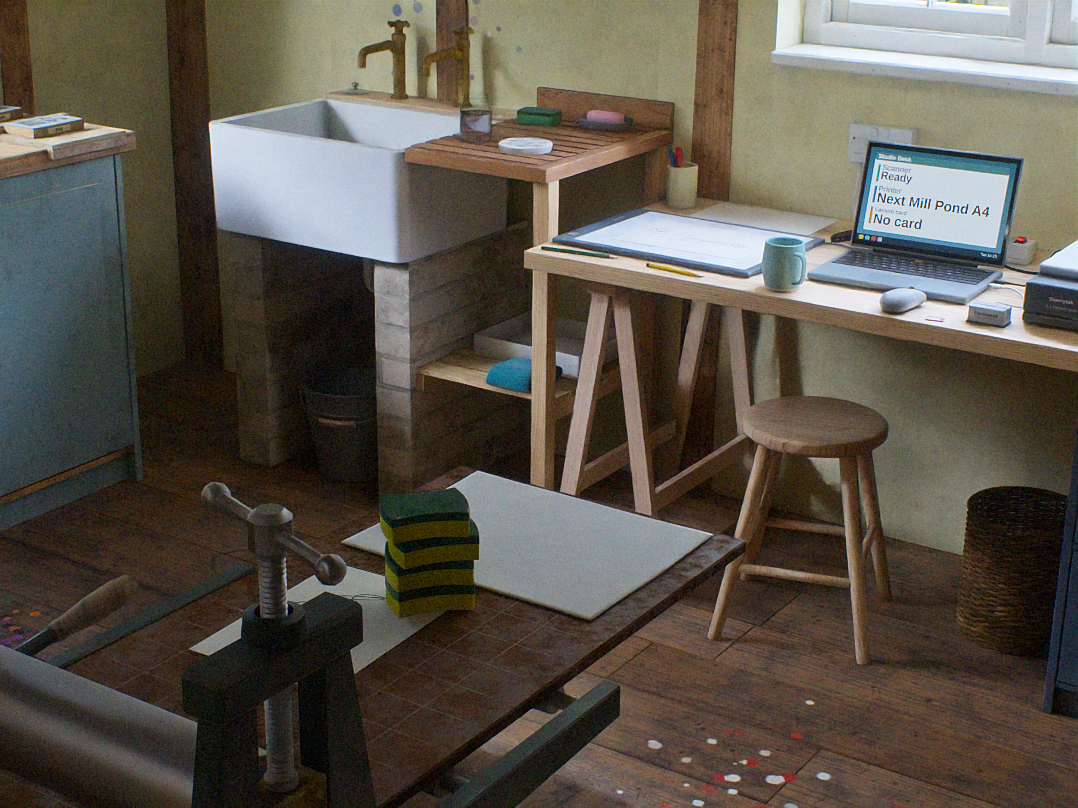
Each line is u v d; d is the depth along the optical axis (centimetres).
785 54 389.1
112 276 417.4
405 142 441.3
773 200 403.8
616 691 168.2
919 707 335.7
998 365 384.2
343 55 462.9
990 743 323.4
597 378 376.0
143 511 420.7
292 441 452.8
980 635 358.0
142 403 492.7
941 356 391.1
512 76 434.8
